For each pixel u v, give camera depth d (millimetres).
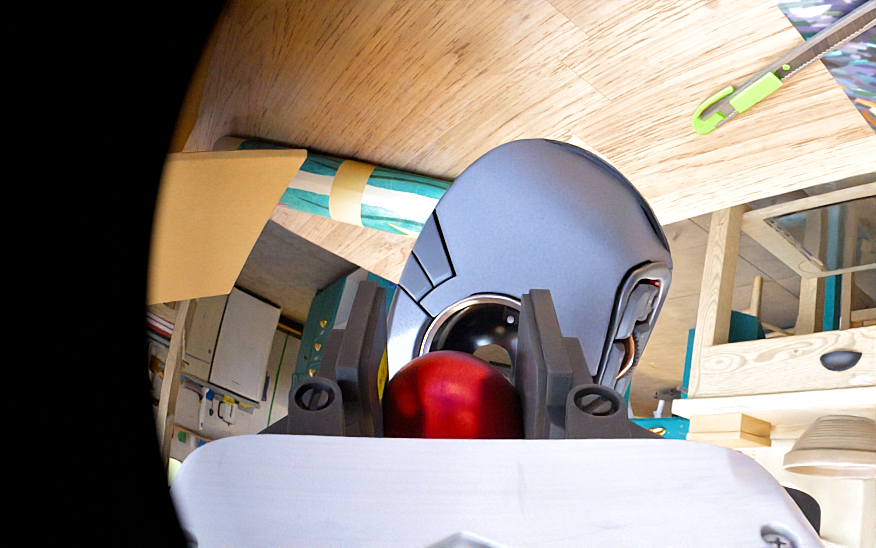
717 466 87
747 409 1433
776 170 343
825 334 1421
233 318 3039
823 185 1957
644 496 76
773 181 354
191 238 150
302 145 293
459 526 58
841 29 233
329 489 53
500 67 255
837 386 1359
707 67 264
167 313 1039
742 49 252
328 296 2755
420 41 228
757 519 80
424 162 329
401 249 453
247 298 3185
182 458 2627
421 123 291
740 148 324
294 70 224
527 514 65
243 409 3364
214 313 2888
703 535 74
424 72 250
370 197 309
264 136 274
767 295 2863
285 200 284
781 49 252
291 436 56
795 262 2062
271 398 3690
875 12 222
